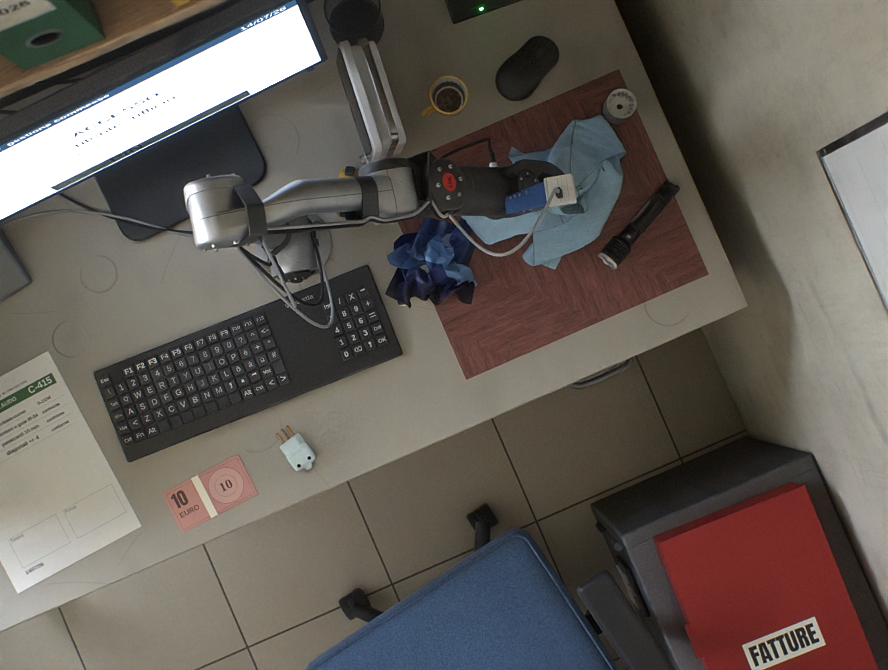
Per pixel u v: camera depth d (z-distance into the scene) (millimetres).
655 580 2098
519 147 1828
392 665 2088
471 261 1826
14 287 1807
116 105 1470
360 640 2105
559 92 1831
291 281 1723
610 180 1807
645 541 2099
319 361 1811
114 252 1828
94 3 1060
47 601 1819
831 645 2025
